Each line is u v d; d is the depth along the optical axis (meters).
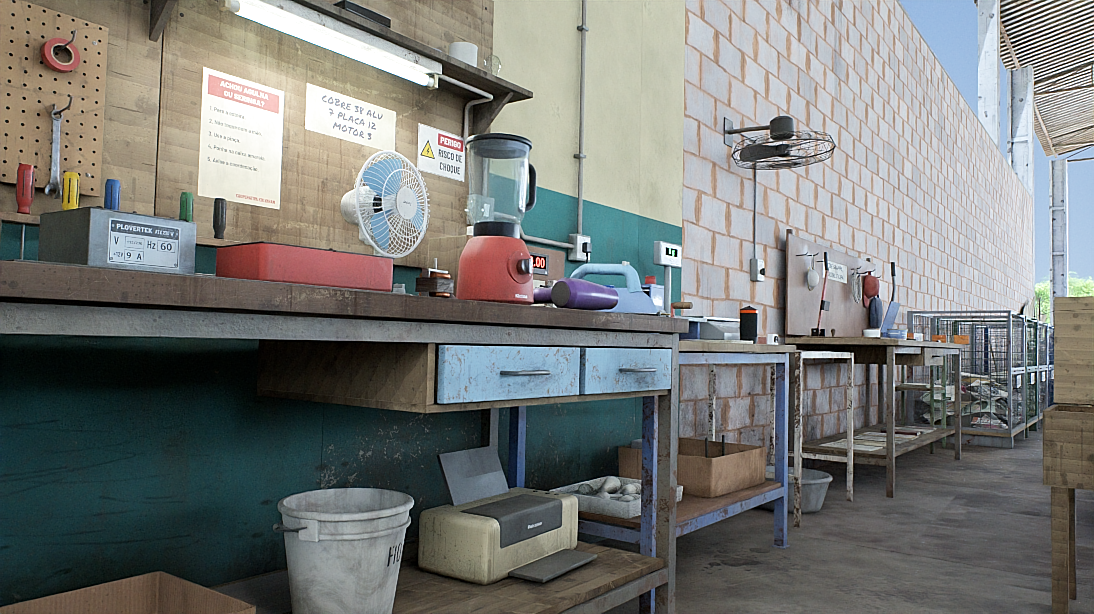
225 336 1.054
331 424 2.067
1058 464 2.256
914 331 7.065
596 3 3.104
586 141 3.038
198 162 1.759
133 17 1.648
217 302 1.025
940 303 8.402
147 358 1.686
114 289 0.923
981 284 10.596
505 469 2.631
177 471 1.736
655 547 2.238
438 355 1.388
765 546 3.058
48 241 1.066
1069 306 2.610
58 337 1.547
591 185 3.063
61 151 1.515
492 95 2.432
